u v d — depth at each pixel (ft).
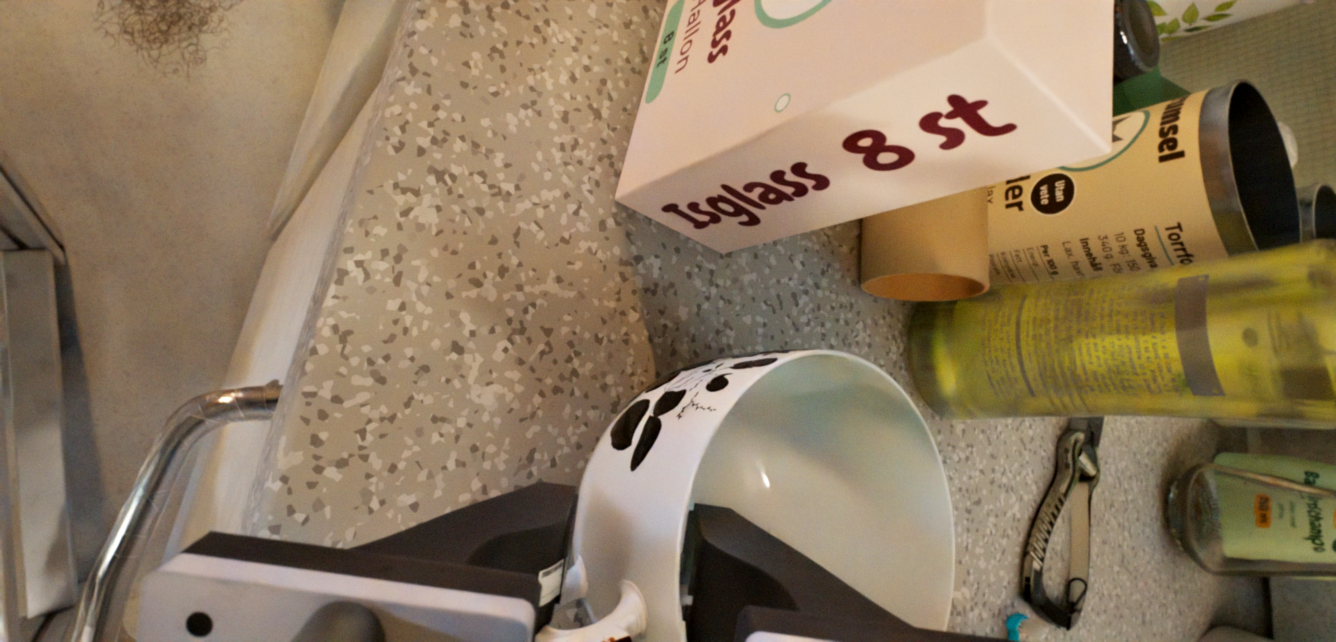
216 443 1.978
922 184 0.531
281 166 3.212
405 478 0.542
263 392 0.785
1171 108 0.822
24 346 2.280
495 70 0.637
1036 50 0.402
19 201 1.903
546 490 0.479
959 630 0.907
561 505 0.454
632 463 0.496
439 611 0.249
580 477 0.628
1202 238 0.774
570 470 0.623
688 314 0.725
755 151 0.540
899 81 0.424
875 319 0.900
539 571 0.416
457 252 0.592
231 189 3.082
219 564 0.256
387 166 0.569
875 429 0.627
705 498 0.685
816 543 0.684
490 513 0.421
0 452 1.494
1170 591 1.275
